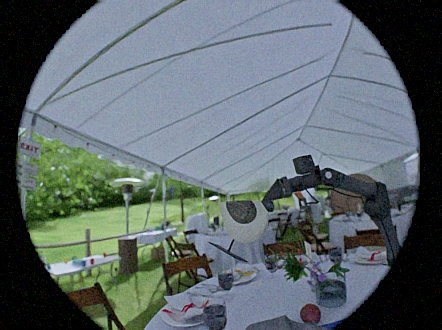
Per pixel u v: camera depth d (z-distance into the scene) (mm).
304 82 3940
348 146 7707
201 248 3143
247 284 955
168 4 1490
